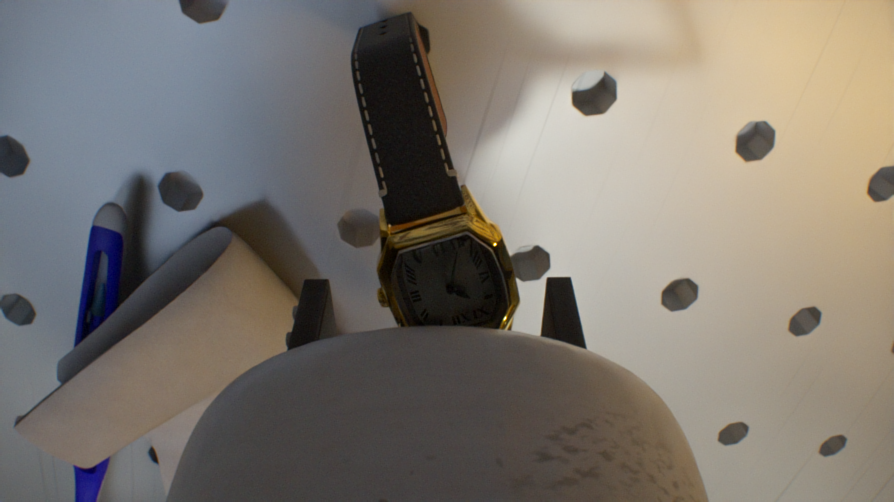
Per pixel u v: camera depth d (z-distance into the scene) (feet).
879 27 0.547
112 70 0.529
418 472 0.222
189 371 0.557
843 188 0.630
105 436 0.554
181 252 0.596
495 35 0.538
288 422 0.249
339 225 0.630
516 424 0.241
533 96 0.567
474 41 0.540
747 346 0.726
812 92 0.577
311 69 0.543
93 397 0.527
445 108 0.568
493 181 0.605
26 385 0.694
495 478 0.221
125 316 0.590
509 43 0.542
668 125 0.587
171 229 0.609
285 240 0.622
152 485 0.783
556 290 0.374
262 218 0.609
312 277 0.645
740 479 0.845
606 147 0.595
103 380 0.524
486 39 0.540
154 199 0.592
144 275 0.632
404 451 0.229
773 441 0.812
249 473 0.236
